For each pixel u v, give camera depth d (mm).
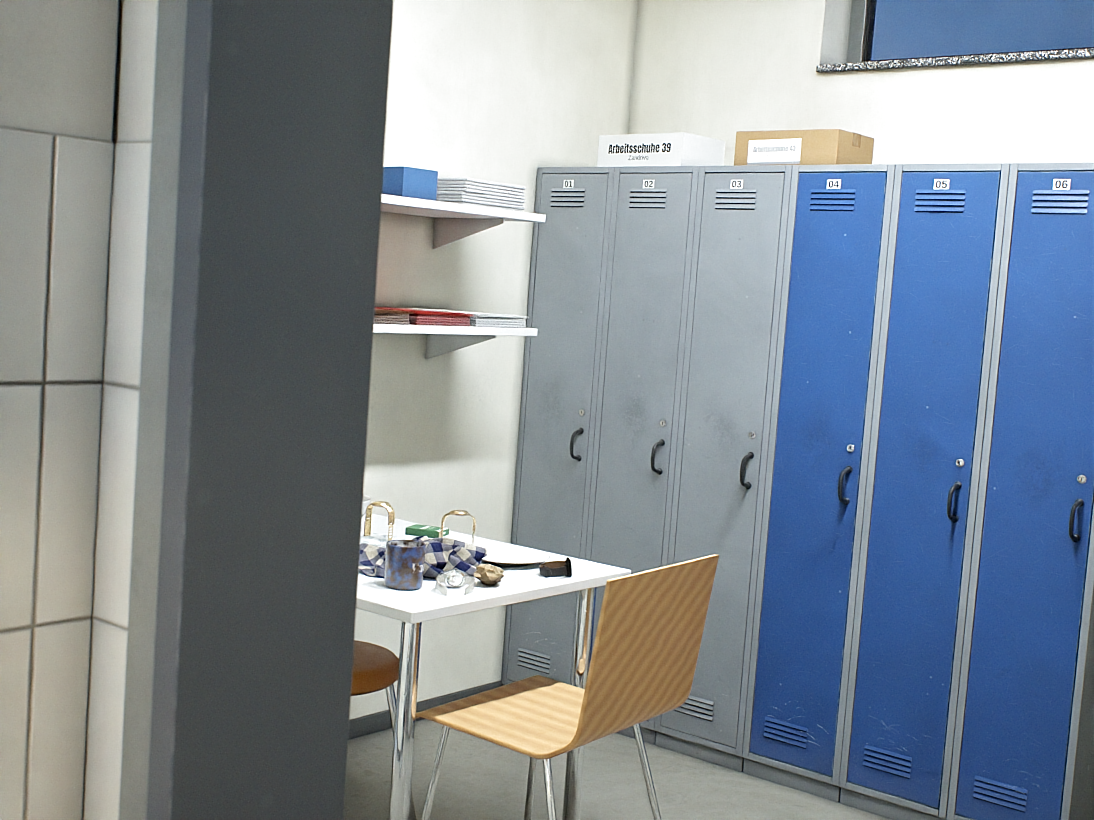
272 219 1041
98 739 1105
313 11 1050
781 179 3784
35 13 1023
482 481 4301
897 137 4054
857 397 3650
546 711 2921
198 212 993
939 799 3525
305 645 1112
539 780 3742
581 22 4427
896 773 3594
